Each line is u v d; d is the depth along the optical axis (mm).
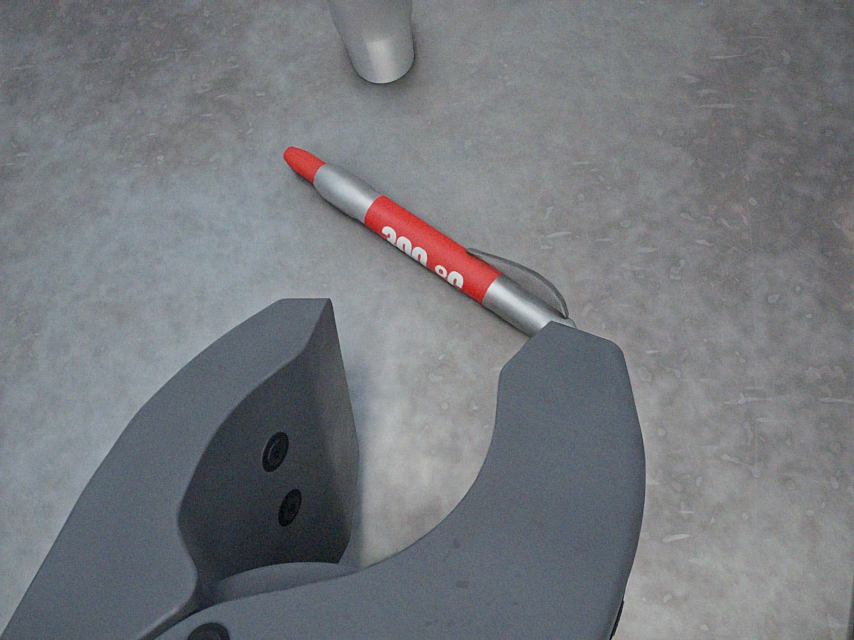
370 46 232
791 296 205
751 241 213
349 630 76
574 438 101
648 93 237
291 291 228
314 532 150
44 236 250
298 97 257
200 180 249
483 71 250
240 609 79
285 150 236
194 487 97
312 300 146
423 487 199
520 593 79
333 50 263
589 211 224
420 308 220
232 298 230
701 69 238
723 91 233
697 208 219
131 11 286
